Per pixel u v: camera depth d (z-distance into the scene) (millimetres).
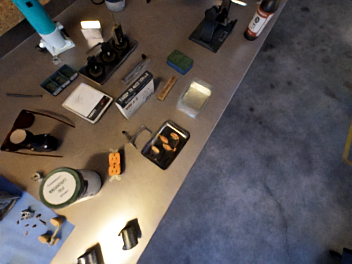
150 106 528
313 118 1598
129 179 452
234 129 1503
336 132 1565
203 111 535
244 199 1310
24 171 440
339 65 1847
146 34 626
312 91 1703
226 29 644
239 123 1526
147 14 661
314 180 1398
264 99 1631
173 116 522
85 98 505
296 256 1204
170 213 1241
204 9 693
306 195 1353
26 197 420
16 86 519
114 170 426
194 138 503
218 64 603
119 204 430
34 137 401
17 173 437
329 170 1437
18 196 409
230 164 1394
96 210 422
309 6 2150
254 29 602
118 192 439
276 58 1818
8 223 399
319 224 1287
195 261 1152
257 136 1496
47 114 496
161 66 583
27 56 558
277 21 2015
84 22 574
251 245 1208
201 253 1170
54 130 482
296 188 1366
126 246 367
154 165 468
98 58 571
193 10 687
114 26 517
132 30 628
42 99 511
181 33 640
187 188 1308
